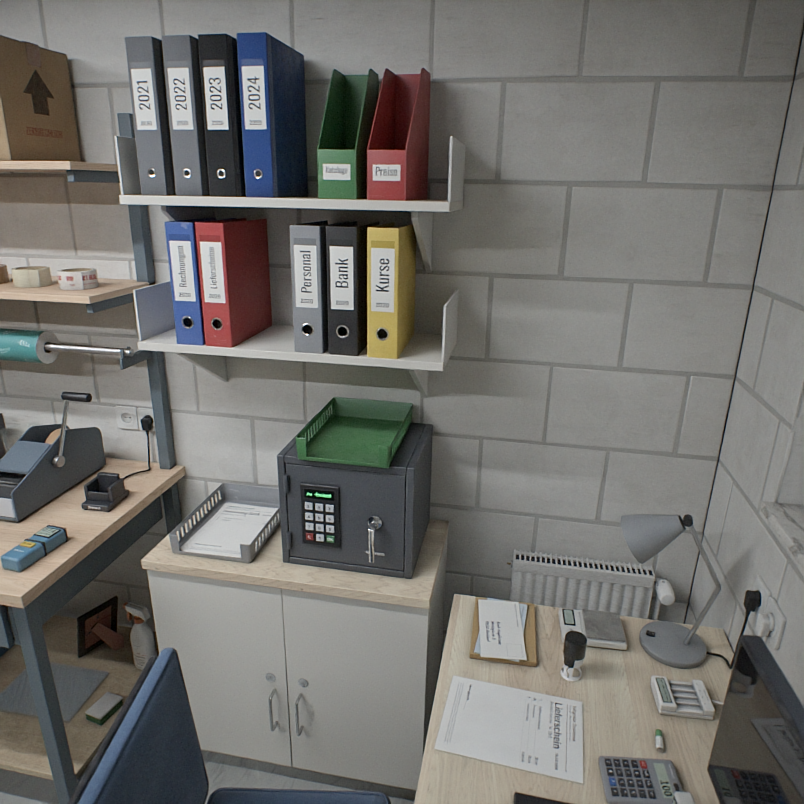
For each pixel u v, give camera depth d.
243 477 2.112
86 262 1.963
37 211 1.938
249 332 1.722
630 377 1.753
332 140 1.549
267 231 1.817
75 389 2.127
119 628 2.386
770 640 1.324
